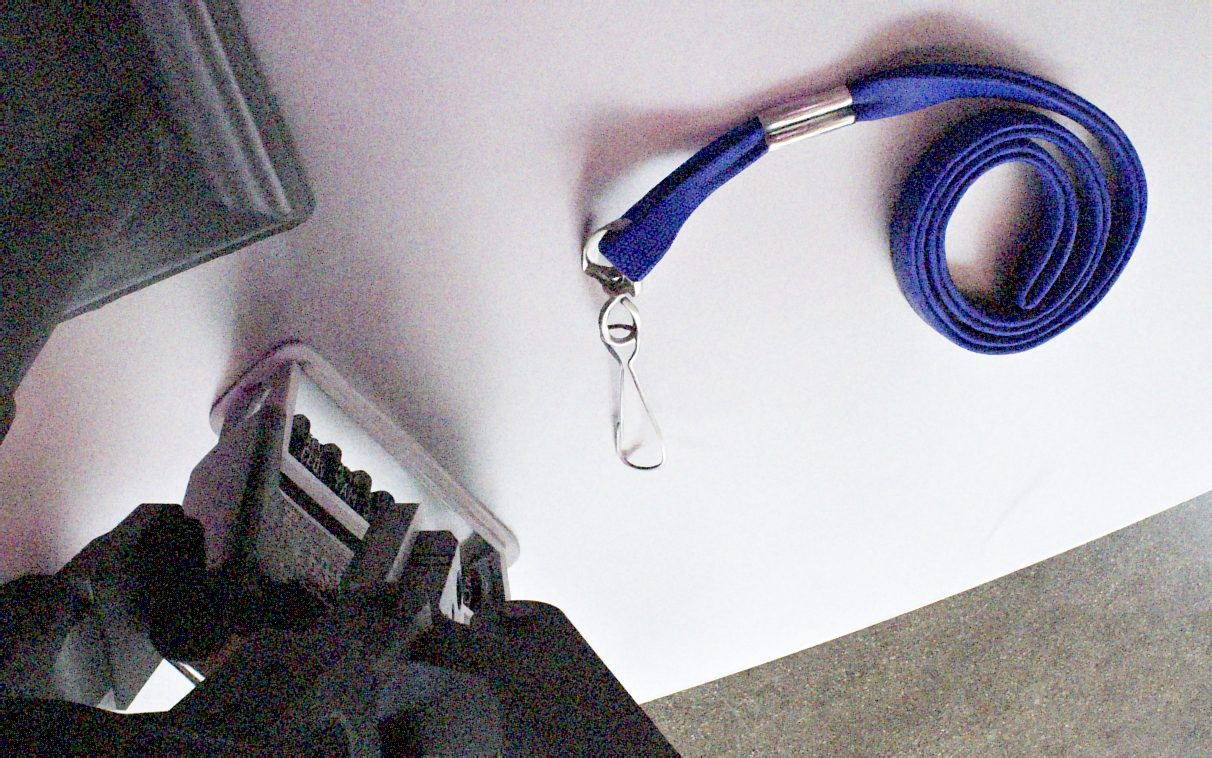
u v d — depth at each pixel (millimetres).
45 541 237
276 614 162
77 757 104
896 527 276
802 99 218
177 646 160
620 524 261
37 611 136
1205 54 229
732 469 259
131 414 226
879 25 215
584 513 258
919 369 255
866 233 236
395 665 133
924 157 228
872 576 283
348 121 206
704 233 230
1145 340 263
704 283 236
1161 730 1812
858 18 214
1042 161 224
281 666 115
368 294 224
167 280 214
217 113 182
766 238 233
